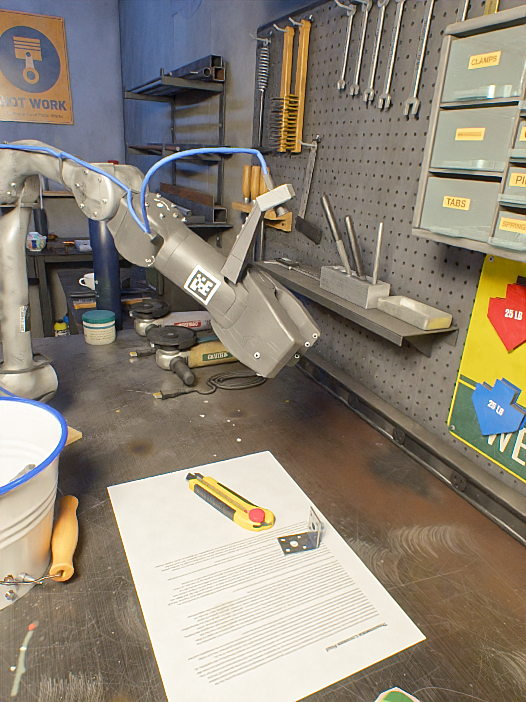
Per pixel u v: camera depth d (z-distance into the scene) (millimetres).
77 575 630
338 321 1156
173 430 970
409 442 921
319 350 1253
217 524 731
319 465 887
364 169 1008
